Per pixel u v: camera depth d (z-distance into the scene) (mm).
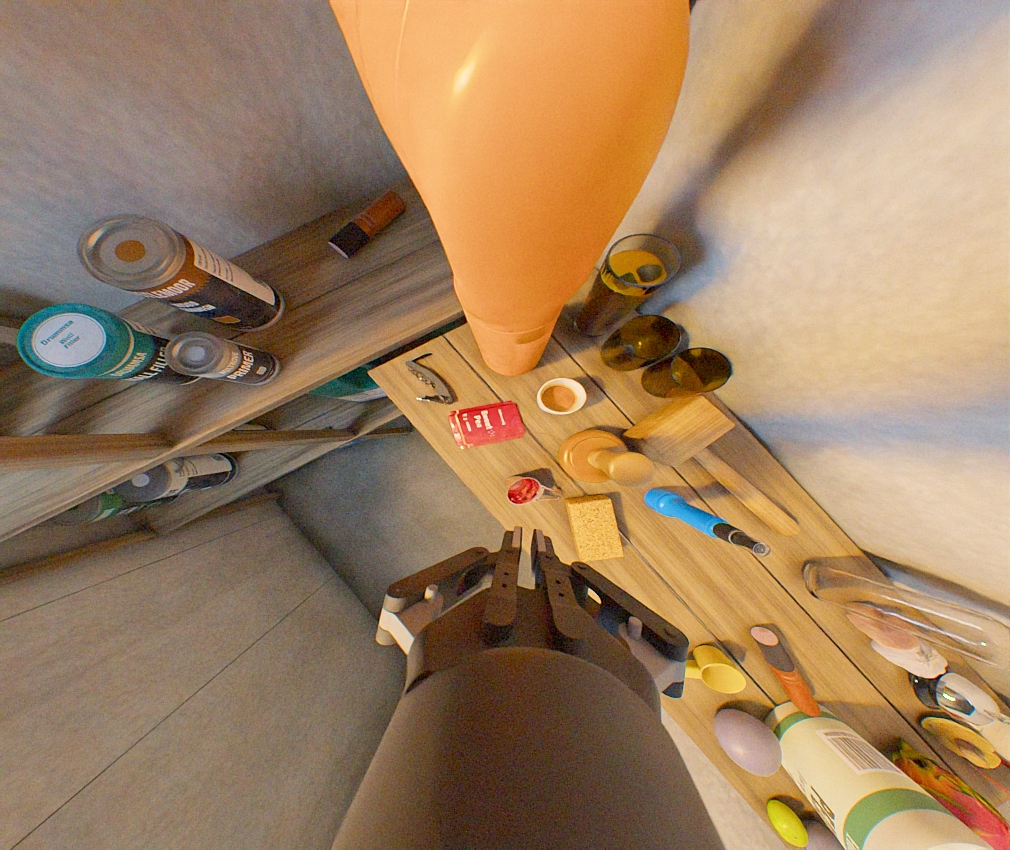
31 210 255
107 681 559
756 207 204
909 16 117
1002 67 111
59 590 591
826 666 355
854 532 363
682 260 281
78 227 280
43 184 244
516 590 104
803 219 188
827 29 134
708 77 176
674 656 88
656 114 68
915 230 155
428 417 368
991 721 304
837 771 282
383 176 372
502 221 86
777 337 260
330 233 371
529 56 51
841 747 297
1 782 427
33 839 417
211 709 639
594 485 365
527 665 56
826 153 160
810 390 271
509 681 52
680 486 366
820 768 290
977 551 254
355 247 355
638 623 98
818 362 247
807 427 305
